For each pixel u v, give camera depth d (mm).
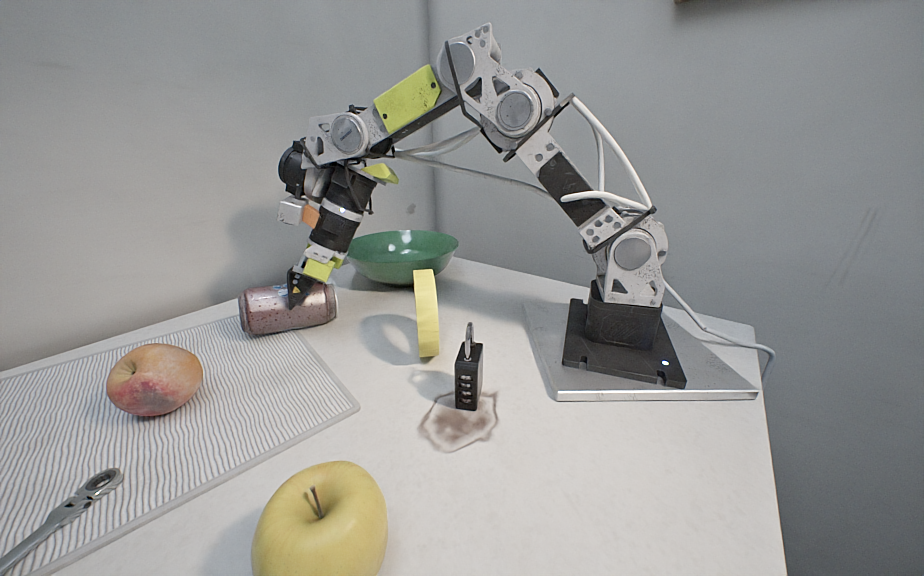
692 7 538
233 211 582
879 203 485
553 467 281
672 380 350
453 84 343
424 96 359
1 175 386
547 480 270
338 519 178
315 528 175
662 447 299
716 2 520
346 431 317
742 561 217
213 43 510
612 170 683
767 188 552
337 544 171
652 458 288
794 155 521
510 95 333
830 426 600
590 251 379
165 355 317
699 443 302
